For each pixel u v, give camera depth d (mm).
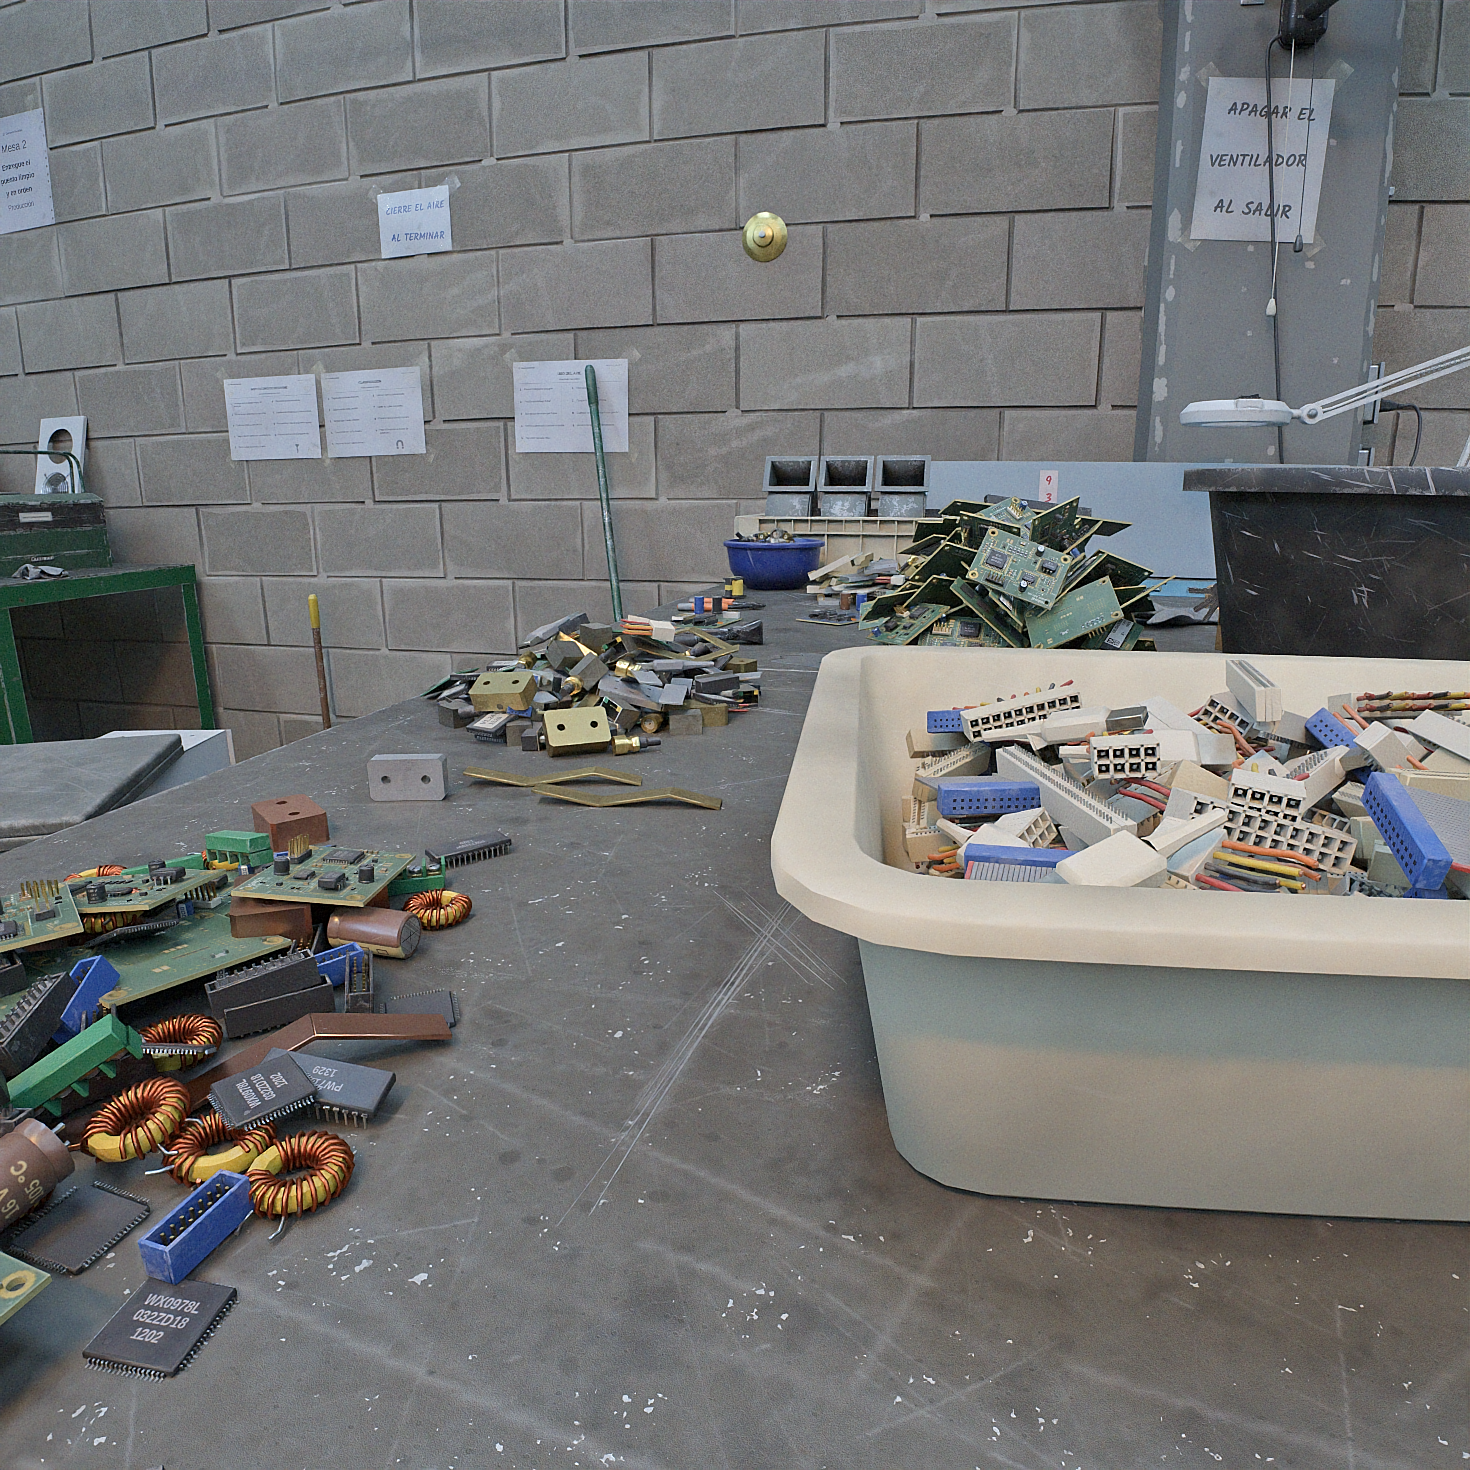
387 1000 286
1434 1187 183
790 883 175
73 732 2877
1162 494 1731
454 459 2321
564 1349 166
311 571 2505
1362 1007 167
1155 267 1753
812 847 185
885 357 2014
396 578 2453
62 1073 211
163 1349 161
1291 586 610
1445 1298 171
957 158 1876
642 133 2013
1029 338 1932
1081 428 1953
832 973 303
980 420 1998
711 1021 275
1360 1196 187
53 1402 151
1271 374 1659
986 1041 182
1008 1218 198
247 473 2480
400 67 2101
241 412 2432
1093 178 1824
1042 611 616
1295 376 1649
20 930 252
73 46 2288
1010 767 311
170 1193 202
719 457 2158
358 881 323
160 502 2572
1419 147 1669
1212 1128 184
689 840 421
